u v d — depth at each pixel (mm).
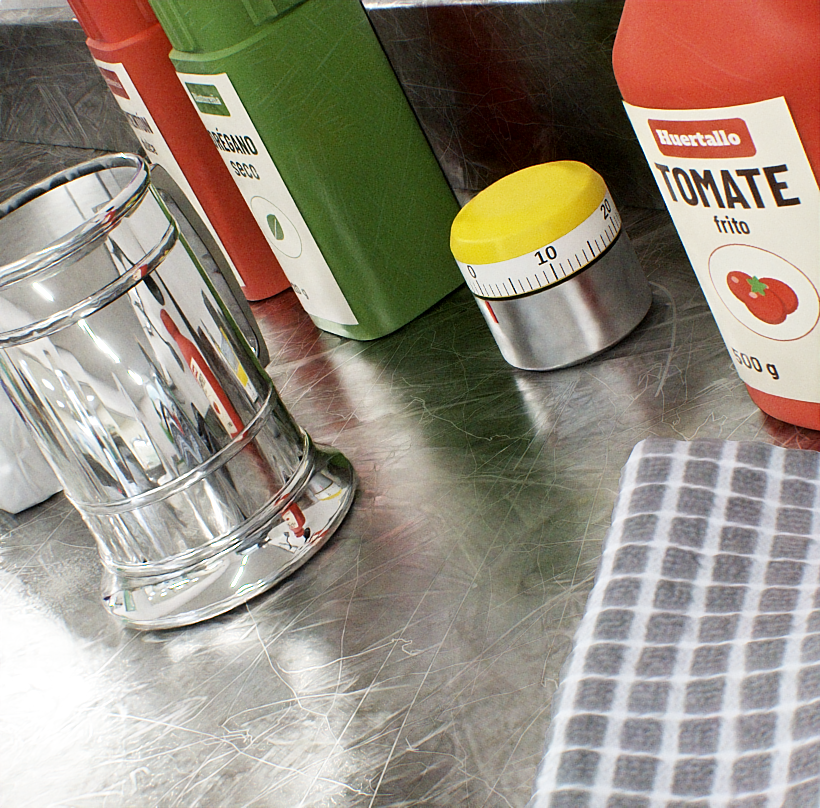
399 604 589
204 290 625
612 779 360
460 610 570
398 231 758
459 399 692
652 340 664
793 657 374
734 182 515
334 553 635
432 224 766
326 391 750
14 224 654
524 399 669
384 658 566
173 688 606
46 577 719
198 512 626
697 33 497
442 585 587
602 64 721
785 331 541
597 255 657
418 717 533
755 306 544
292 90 722
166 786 560
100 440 613
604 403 640
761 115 495
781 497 432
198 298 620
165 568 634
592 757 365
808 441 564
